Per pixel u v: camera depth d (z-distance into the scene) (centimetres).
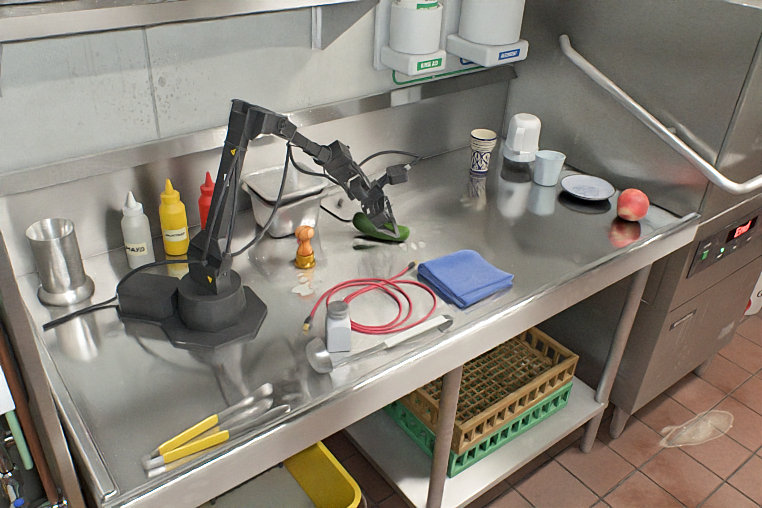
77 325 130.7
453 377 144.3
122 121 144.3
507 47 180.4
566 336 228.6
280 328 132.8
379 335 132.3
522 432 198.0
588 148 197.8
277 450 108.5
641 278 184.0
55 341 126.4
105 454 104.5
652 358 203.5
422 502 176.6
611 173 193.9
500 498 207.1
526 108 212.3
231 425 110.8
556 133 205.7
